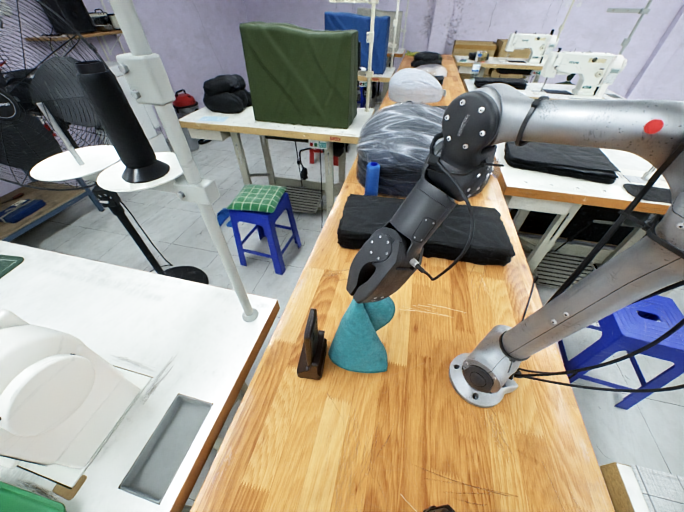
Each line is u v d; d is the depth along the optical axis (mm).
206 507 412
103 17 2458
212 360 580
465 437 478
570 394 529
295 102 1556
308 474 441
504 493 423
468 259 788
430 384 544
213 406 515
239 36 4520
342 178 2209
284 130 1579
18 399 304
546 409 510
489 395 510
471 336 621
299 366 552
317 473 442
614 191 1087
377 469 446
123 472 442
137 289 721
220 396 528
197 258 1881
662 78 3900
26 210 1875
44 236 2055
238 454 460
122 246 1972
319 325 642
